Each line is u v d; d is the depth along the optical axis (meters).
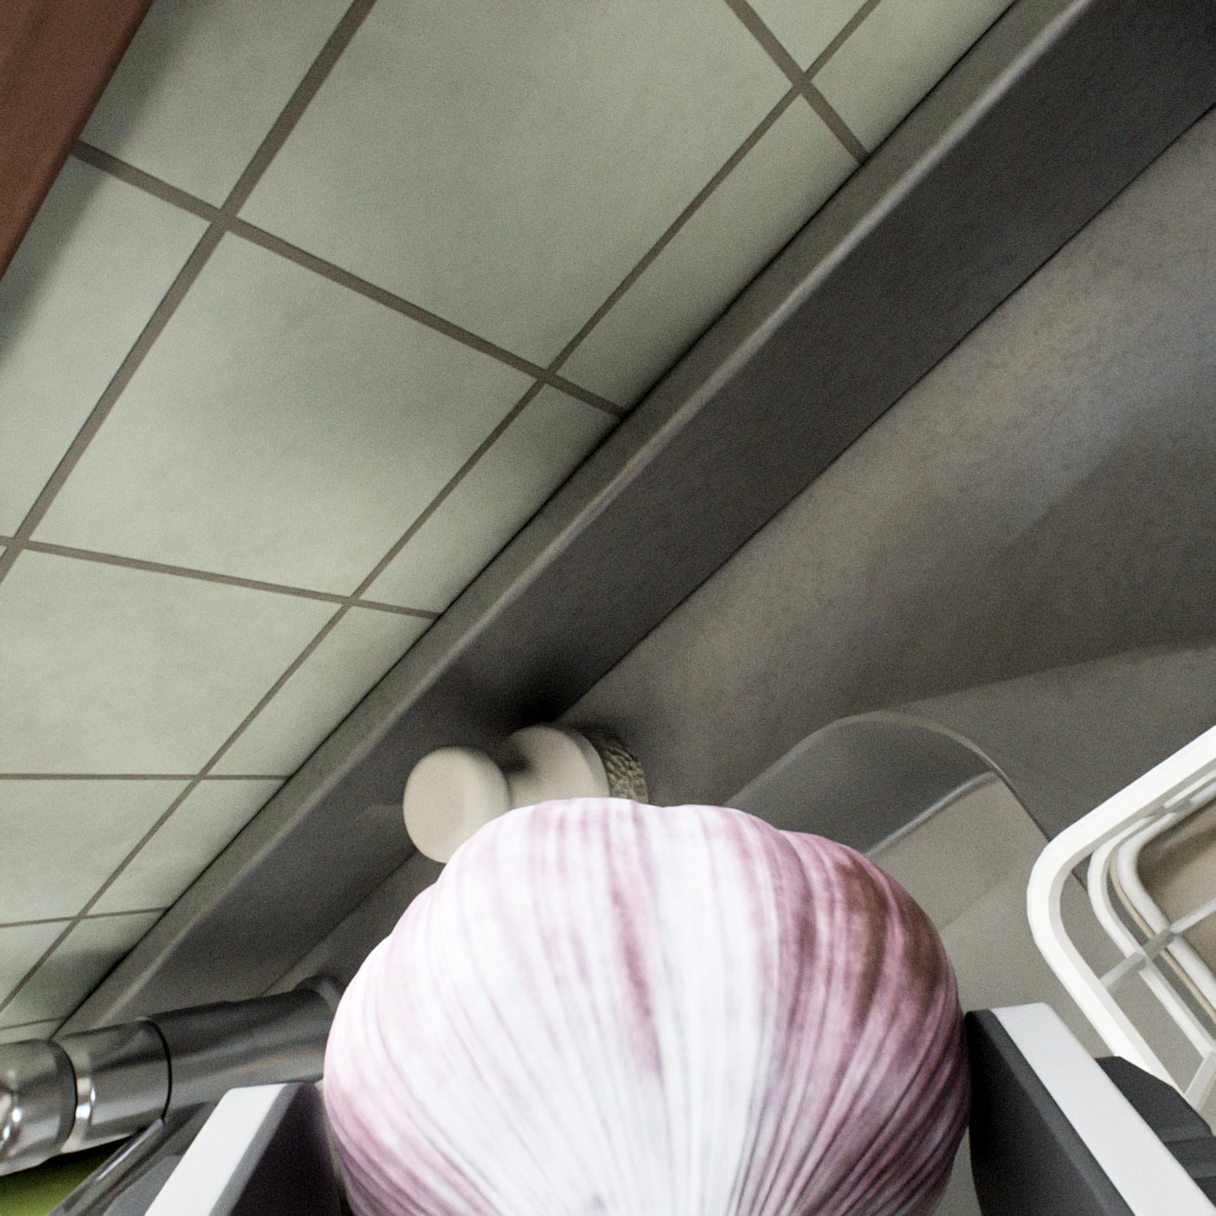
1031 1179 0.077
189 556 0.272
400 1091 0.079
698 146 0.244
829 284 0.279
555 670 0.383
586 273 0.259
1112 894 0.289
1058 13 0.244
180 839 0.388
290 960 0.493
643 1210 0.070
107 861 0.375
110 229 0.193
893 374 0.331
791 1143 0.073
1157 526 0.294
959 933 0.488
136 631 0.285
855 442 0.356
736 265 0.283
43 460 0.226
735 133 0.246
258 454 0.255
